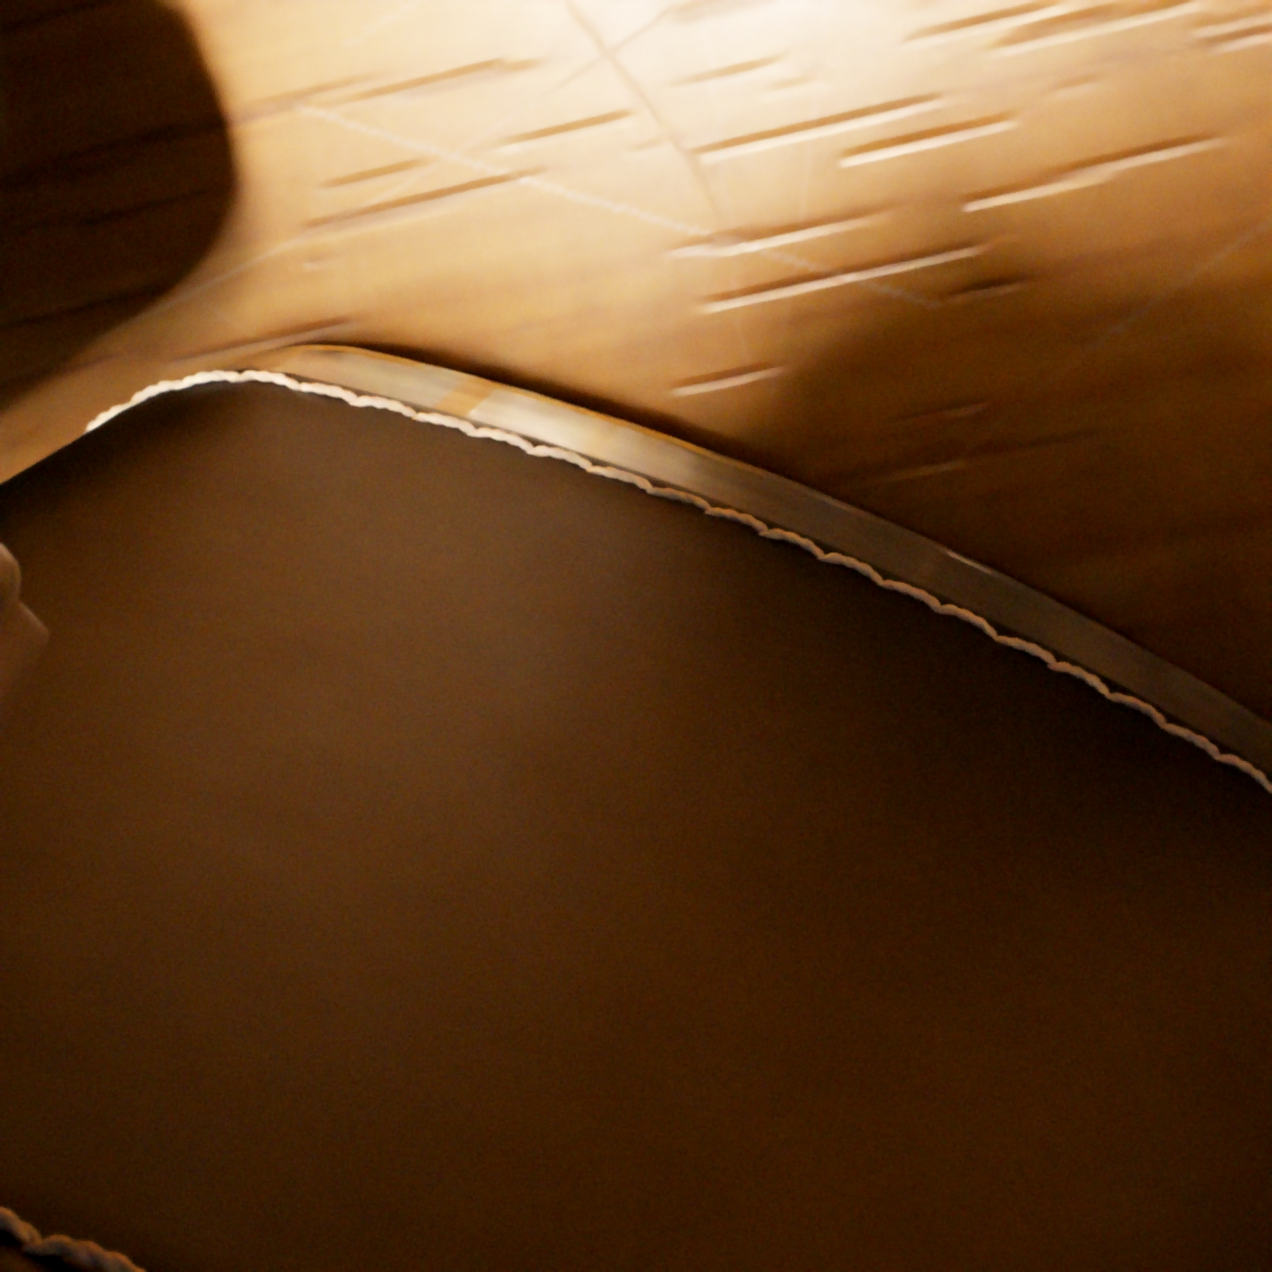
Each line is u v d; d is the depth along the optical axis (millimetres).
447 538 104
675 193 124
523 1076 70
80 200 131
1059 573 126
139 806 77
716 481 122
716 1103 72
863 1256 68
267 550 98
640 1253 64
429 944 74
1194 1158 81
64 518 97
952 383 124
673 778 89
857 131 122
